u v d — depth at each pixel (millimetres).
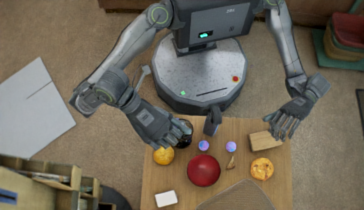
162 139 837
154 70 1753
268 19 1270
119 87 743
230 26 1305
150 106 807
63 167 840
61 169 837
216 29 1297
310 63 2127
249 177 1041
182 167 1048
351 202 1700
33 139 1792
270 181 1036
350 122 1941
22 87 1944
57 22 2197
